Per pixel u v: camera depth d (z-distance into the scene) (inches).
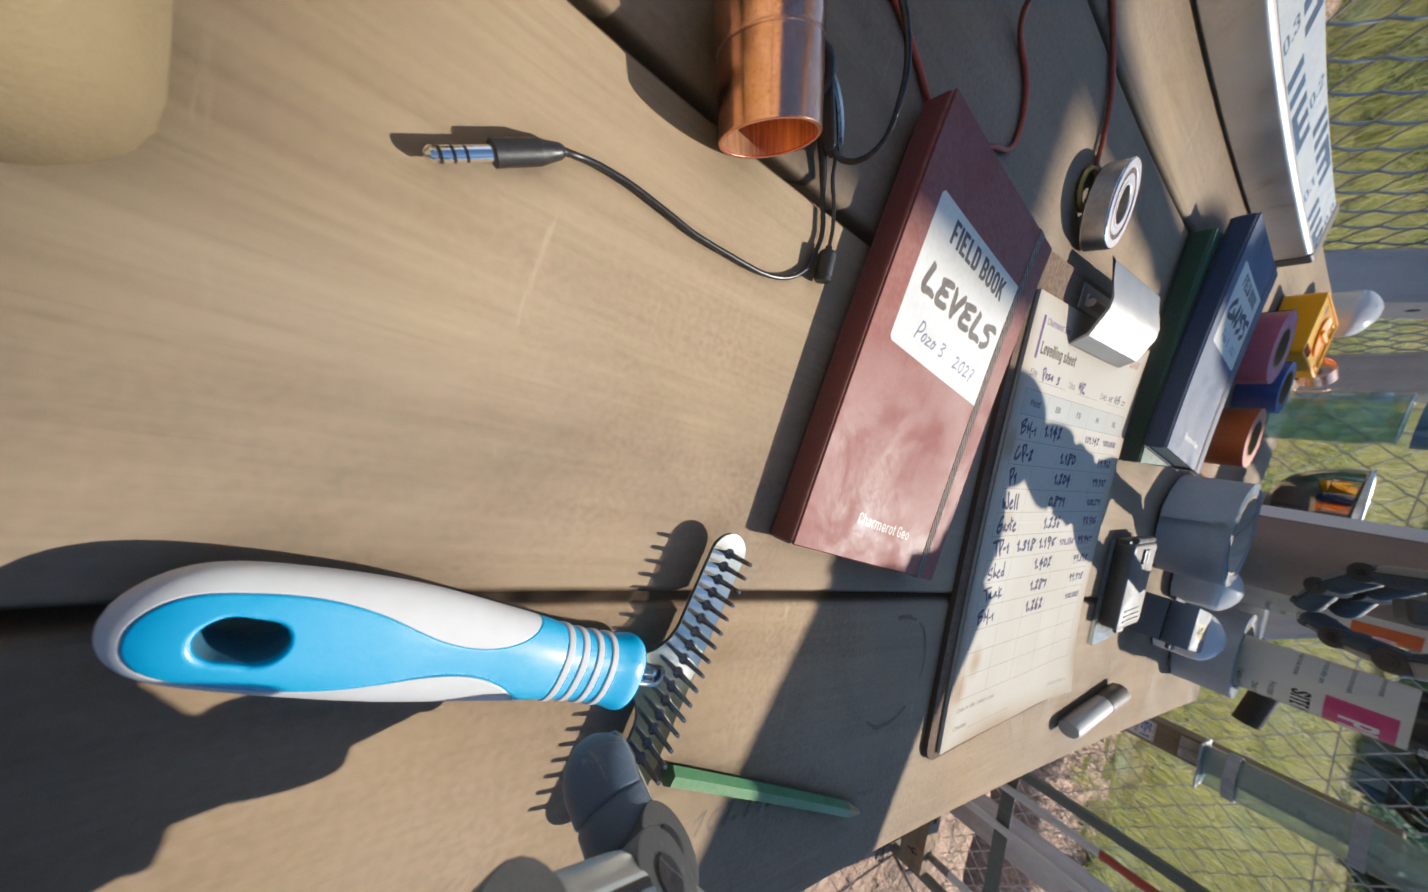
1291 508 26.30
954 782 13.85
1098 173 11.59
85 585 3.79
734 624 7.76
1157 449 16.95
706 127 5.94
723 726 8.01
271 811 4.67
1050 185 11.05
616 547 6.22
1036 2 9.35
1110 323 12.58
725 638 7.69
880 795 11.52
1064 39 10.13
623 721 6.79
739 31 5.12
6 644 3.71
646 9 5.32
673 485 6.57
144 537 3.88
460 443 4.94
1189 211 16.03
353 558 4.61
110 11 2.61
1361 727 23.31
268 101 3.86
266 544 4.25
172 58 3.62
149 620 3.52
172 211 3.69
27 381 3.51
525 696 5.13
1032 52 9.61
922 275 8.01
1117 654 21.34
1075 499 15.04
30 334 3.48
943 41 8.14
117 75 2.78
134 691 4.03
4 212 3.38
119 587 3.87
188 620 3.57
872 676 10.51
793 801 9.03
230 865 4.59
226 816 4.50
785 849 9.61
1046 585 14.90
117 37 2.69
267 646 4.05
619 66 5.24
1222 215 17.76
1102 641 19.88
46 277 3.48
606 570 6.19
